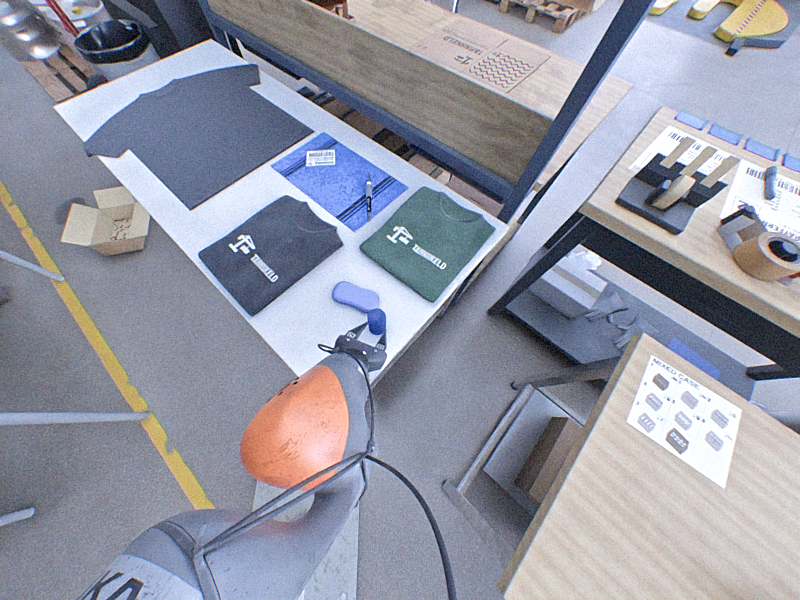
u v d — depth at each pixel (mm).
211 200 840
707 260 636
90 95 1070
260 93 1077
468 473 1061
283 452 265
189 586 160
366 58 830
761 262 590
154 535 183
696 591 482
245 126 984
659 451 575
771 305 591
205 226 798
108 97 1065
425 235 768
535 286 1340
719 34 2837
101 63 1604
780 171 762
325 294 706
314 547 238
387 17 1140
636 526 521
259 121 996
